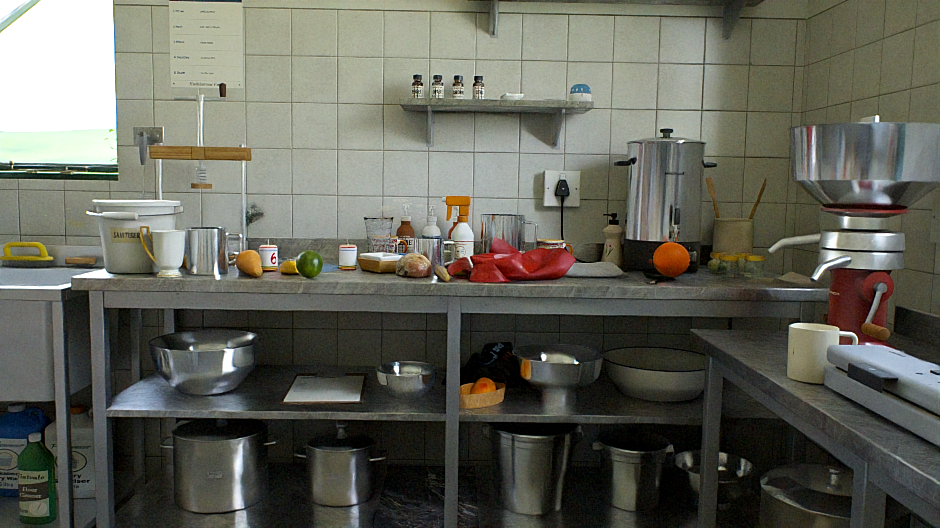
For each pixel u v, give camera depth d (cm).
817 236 178.9
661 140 229.6
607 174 264.4
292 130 261.7
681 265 217.1
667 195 231.0
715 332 195.9
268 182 263.2
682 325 269.9
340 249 229.6
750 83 262.1
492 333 269.4
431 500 238.4
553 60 260.6
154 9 257.2
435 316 268.5
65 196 262.9
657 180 231.5
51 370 217.2
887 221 170.0
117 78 259.2
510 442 226.8
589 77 261.2
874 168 158.3
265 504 233.6
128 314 267.1
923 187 160.6
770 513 174.4
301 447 245.7
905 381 116.0
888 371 121.0
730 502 238.2
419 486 249.4
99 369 209.5
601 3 258.4
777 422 213.6
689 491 236.8
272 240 262.5
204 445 224.1
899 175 157.6
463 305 209.6
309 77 260.0
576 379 214.6
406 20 258.6
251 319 267.8
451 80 260.7
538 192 264.7
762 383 152.0
